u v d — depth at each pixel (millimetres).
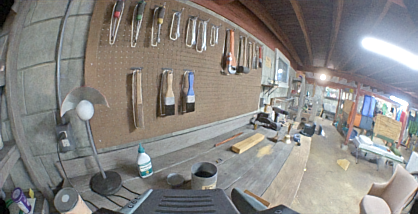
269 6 974
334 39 863
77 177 338
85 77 340
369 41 406
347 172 1315
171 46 579
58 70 241
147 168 494
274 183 497
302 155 714
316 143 2659
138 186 432
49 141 246
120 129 499
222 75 886
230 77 952
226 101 983
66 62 269
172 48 586
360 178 1007
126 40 421
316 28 1056
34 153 165
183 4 537
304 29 977
